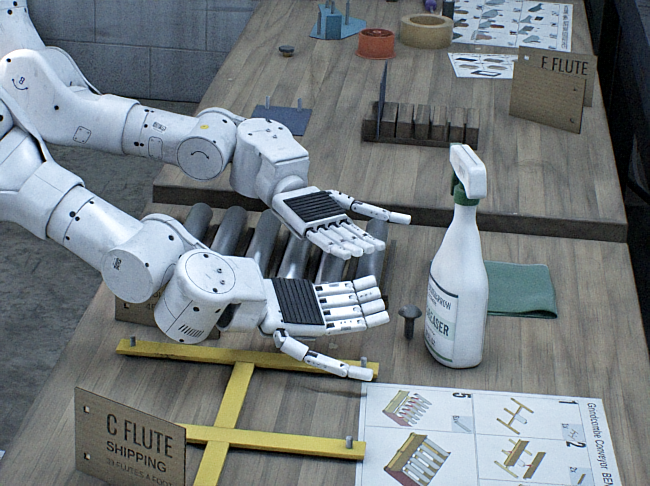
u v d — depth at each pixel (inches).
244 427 72.80
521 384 77.81
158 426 65.09
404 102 116.72
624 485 69.40
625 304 87.03
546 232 97.03
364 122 112.04
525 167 104.68
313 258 89.08
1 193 75.59
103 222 75.27
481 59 128.01
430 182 101.35
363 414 74.34
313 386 76.76
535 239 95.20
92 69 223.64
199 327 74.90
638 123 139.35
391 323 83.63
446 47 130.96
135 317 82.28
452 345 78.41
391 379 77.76
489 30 136.50
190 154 89.68
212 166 89.67
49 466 68.97
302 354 75.86
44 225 75.69
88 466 68.24
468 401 75.93
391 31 128.27
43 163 76.43
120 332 81.37
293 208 85.97
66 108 89.98
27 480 67.84
